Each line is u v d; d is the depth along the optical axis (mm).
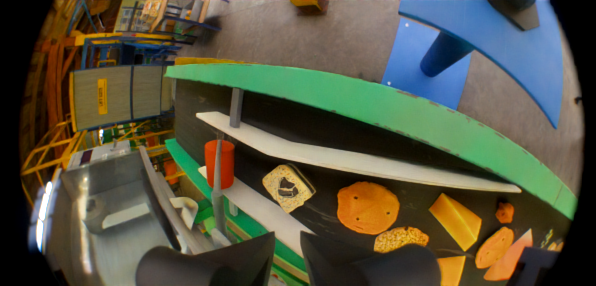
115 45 1096
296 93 205
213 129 417
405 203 209
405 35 756
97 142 1383
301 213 314
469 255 140
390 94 150
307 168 286
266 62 1335
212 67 292
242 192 342
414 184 199
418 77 784
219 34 1625
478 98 586
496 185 88
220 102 379
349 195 236
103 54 962
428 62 595
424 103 133
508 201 99
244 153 364
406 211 209
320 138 263
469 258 139
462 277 140
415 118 141
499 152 86
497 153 88
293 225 297
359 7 858
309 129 270
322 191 280
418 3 150
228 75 268
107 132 1555
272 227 274
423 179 134
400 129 151
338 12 941
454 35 137
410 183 202
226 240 128
